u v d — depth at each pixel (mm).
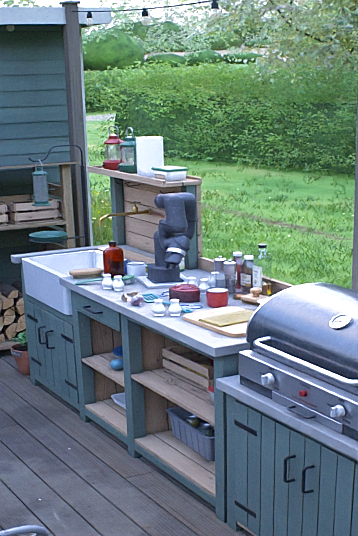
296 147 17234
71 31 5330
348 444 2651
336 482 2801
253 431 3149
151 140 4375
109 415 4329
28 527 2155
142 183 4742
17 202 5785
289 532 3083
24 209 5344
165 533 3411
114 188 4913
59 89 5688
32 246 5919
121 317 3898
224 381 3201
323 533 2909
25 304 4902
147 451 3956
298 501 2998
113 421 4255
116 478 3885
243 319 3457
